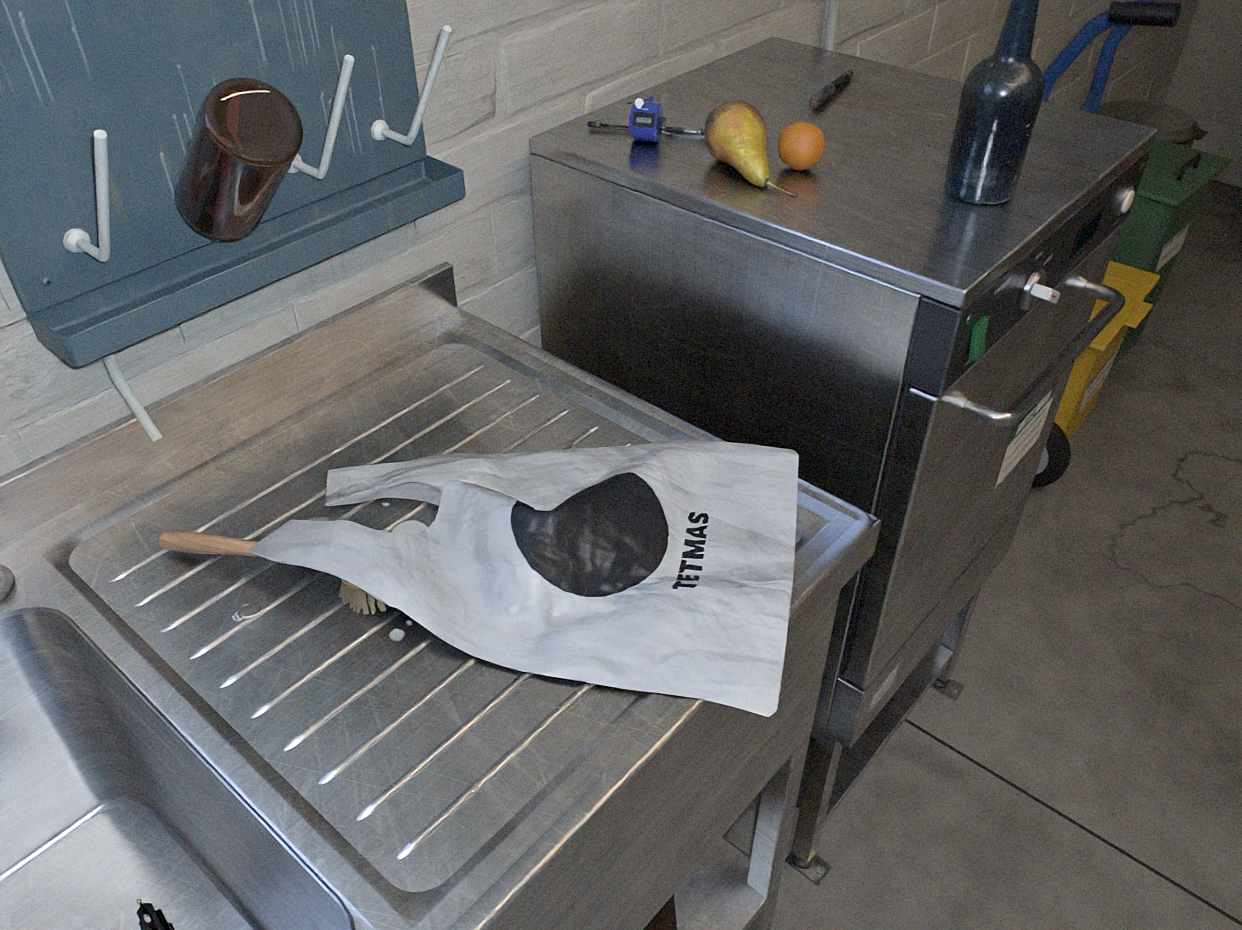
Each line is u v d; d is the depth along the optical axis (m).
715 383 1.184
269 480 1.003
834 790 1.603
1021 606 2.064
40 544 0.923
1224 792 1.731
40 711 0.922
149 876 0.960
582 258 1.232
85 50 0.800
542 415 1.085
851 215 1.026
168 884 0.953
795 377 1.095
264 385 1.073
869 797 1.725
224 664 0.823
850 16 1.708
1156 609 2.057
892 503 1.094
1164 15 1.395
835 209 1.036
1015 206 1.041
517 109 1.208
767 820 1.275
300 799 0.724
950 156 1.043
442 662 0.824
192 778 0.806
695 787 0.877
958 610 1.547
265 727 0.775
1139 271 2.388
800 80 1.339
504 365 1.160
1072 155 1.143
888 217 1.022
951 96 1.291
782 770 1.193
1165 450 2.459
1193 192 2.369
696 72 1.364
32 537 0.930
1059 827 1.681
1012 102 0.966
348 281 1.124
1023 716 1.854
